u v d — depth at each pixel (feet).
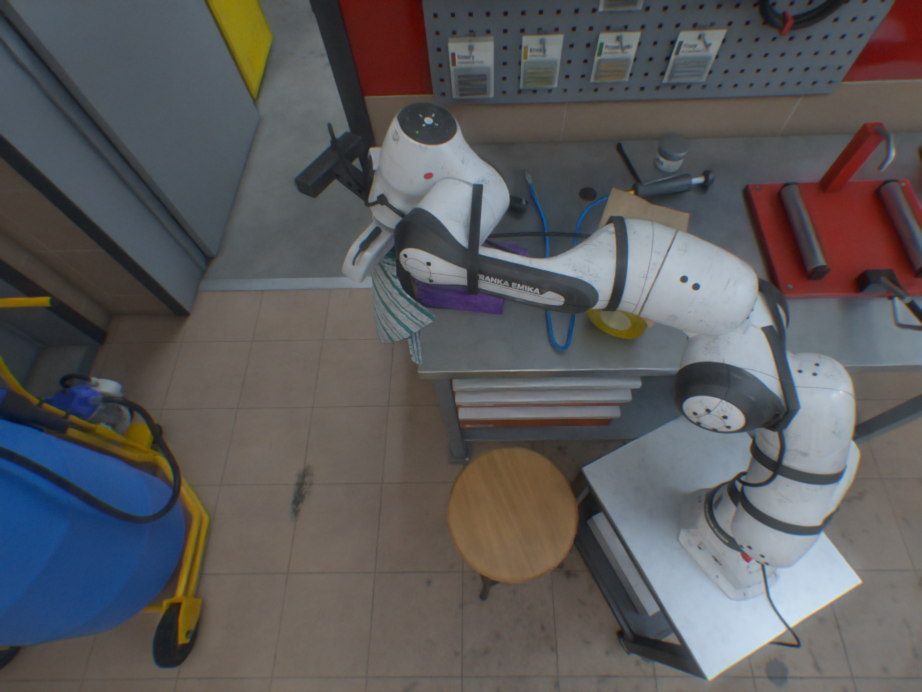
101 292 6.925
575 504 4.149
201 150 7.451
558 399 4.224
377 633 5.554
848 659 5.342
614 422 5.831
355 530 6.036
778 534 2.415
